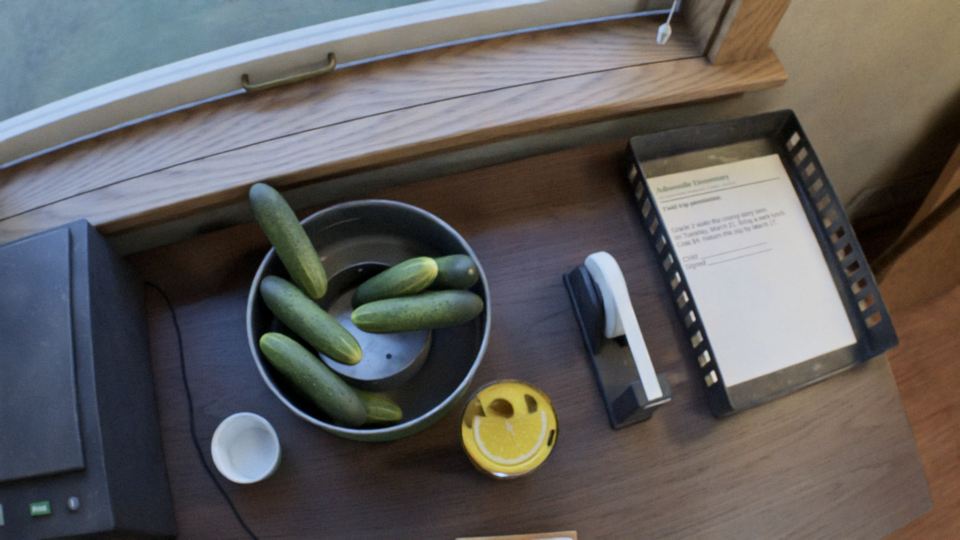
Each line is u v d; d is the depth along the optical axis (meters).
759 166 0.886
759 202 0.864
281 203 0.700
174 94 0.724
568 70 0.776
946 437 1.476
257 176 0.713
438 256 0.820
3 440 0.547
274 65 0.736
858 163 1.263
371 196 0.855
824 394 0.770
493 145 0.871
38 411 0.561
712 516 0.714
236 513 0.700
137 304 0.756
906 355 1.563
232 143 0.728
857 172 1.308
